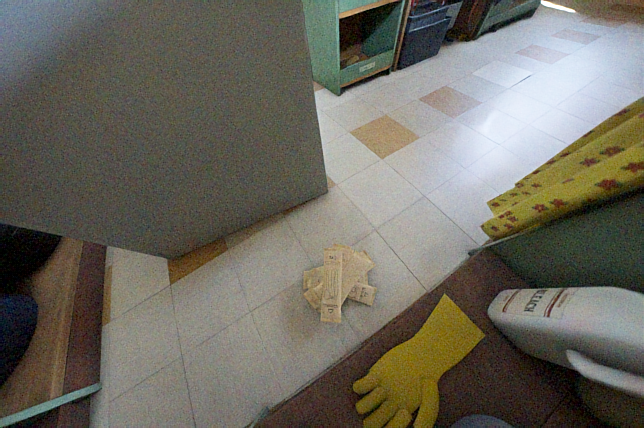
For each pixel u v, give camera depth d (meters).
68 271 0.449
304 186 0.494
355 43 0.903
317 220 0.530
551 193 0.215
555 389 0.255
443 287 0.347
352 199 0.550
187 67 0.191
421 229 0.481
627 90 0.664
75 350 0.379
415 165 0.587
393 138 0.660
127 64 0.169
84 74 0.161
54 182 0.224
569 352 0.198
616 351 0.157
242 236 0.534
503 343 0.292
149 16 0.150
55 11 0.127
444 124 0.671
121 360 0.405
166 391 0.367
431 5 0.800
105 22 0.142
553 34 0.968
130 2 0.139
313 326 0.402
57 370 0.339
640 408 0.191
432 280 0.418
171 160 0.274
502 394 0.261
